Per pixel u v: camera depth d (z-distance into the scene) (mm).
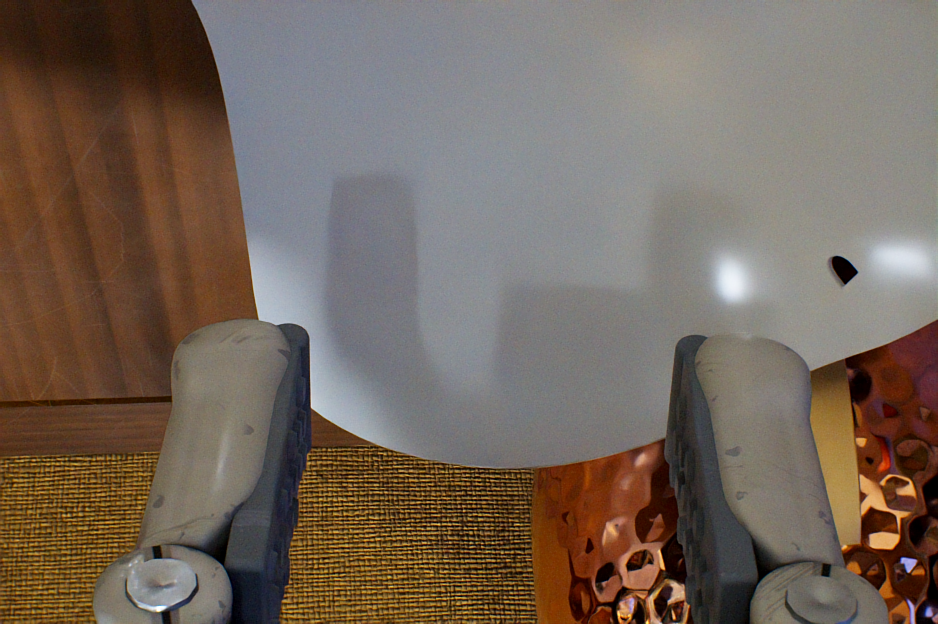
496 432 355
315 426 486
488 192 348
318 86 338
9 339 443
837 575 188
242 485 195
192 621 181
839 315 332
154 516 193
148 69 363
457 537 580
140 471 588
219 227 409
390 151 345
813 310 335
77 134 379
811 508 196
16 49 356
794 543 192
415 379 358
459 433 356
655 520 369
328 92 339
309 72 336
